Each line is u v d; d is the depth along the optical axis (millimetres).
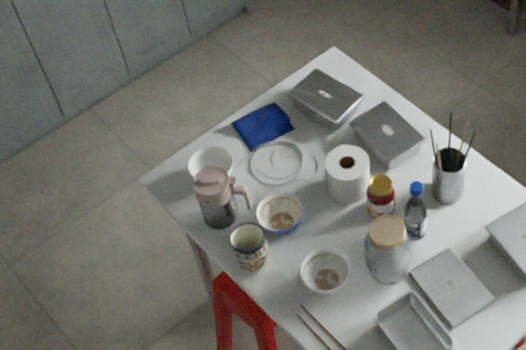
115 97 3328
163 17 3250
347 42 3523
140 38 3224
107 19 3051
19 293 2779
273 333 2310
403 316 1918
